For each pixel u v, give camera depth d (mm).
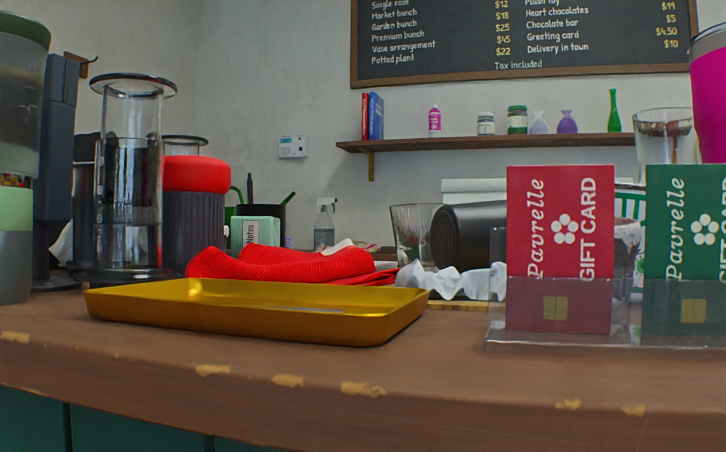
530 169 255
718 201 226
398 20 2294
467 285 406
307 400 195
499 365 216
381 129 2259
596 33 2007
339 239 2383
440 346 256
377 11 2328
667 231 235
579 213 249
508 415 170
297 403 197
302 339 260
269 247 669
